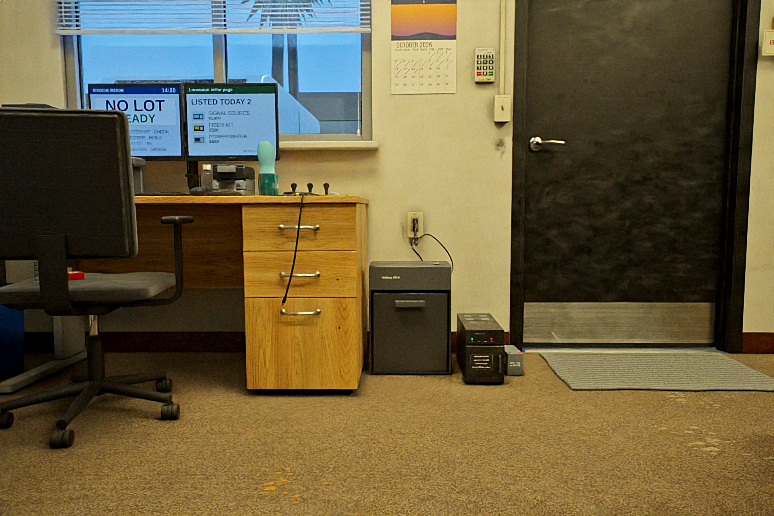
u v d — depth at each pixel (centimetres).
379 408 199.7
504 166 269.5
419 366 239.6
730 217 272.5
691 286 280.6
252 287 208.6
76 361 260.1
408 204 272.2
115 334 280.7
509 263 273.5
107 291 173.3
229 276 261.1
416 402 205.7
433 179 270.8
